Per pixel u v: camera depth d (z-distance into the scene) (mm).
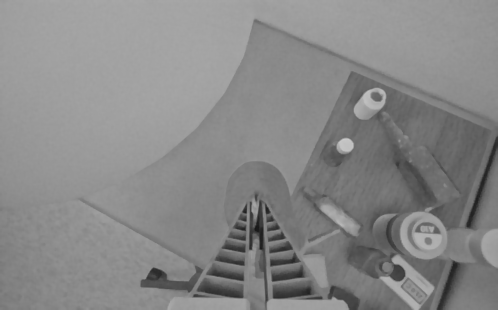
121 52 75
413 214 517
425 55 673
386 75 799
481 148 678
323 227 647
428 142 685
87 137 88
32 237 1272
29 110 72
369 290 615
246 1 118
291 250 139
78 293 1215
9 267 1246
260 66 745
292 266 129
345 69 736
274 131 704
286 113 714
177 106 103
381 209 652
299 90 727
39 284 1227
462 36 585
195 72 101
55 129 80
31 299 1214
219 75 114
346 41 753
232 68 121
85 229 1274
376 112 669
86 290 1216
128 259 1240
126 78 81
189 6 85
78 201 1303
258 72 741
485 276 607
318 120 707
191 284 1070
